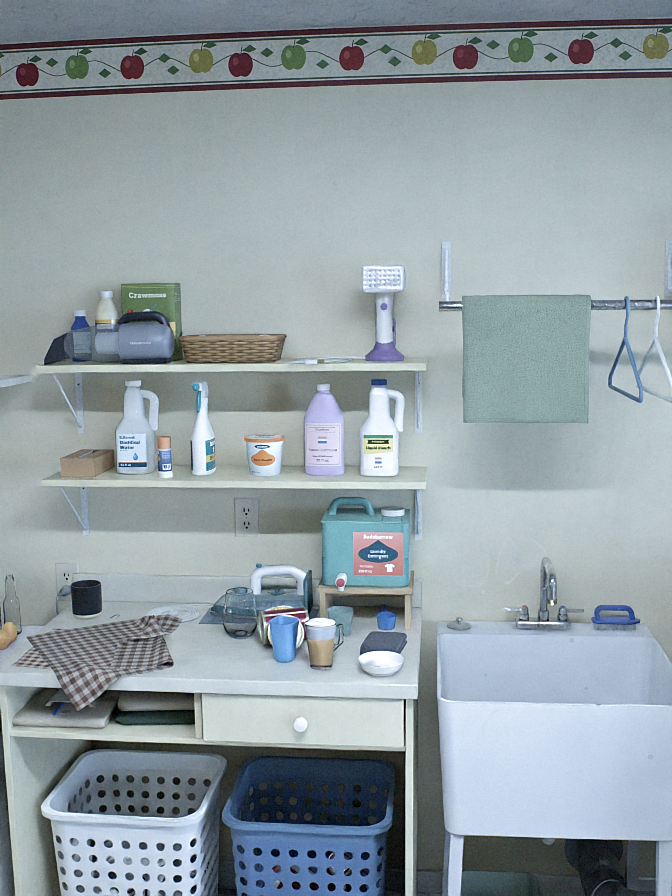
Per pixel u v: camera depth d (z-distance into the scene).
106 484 2.620
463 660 2.719
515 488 2.764
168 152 2.727
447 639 2.717
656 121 2.588
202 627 2.668
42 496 2.906
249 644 2.531
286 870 2.453
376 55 2.635
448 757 2.285
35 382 2.859
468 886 2.632
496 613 2.820
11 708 2.416
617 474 2.730
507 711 2.243
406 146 2.662
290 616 2.431
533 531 2.776
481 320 2.357
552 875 2.909
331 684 2.268
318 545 2.844
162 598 2.891
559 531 2.769
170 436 2.842
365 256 2.715
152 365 2.562
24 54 2.727
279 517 2.843
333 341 2.757
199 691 2.303
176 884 2.494
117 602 2.898
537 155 2.631
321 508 2.827
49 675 2.336
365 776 2.763
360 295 2.731
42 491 2.904
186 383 2.815
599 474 2.735
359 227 2.705
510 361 2.365
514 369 2.365
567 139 2.618
